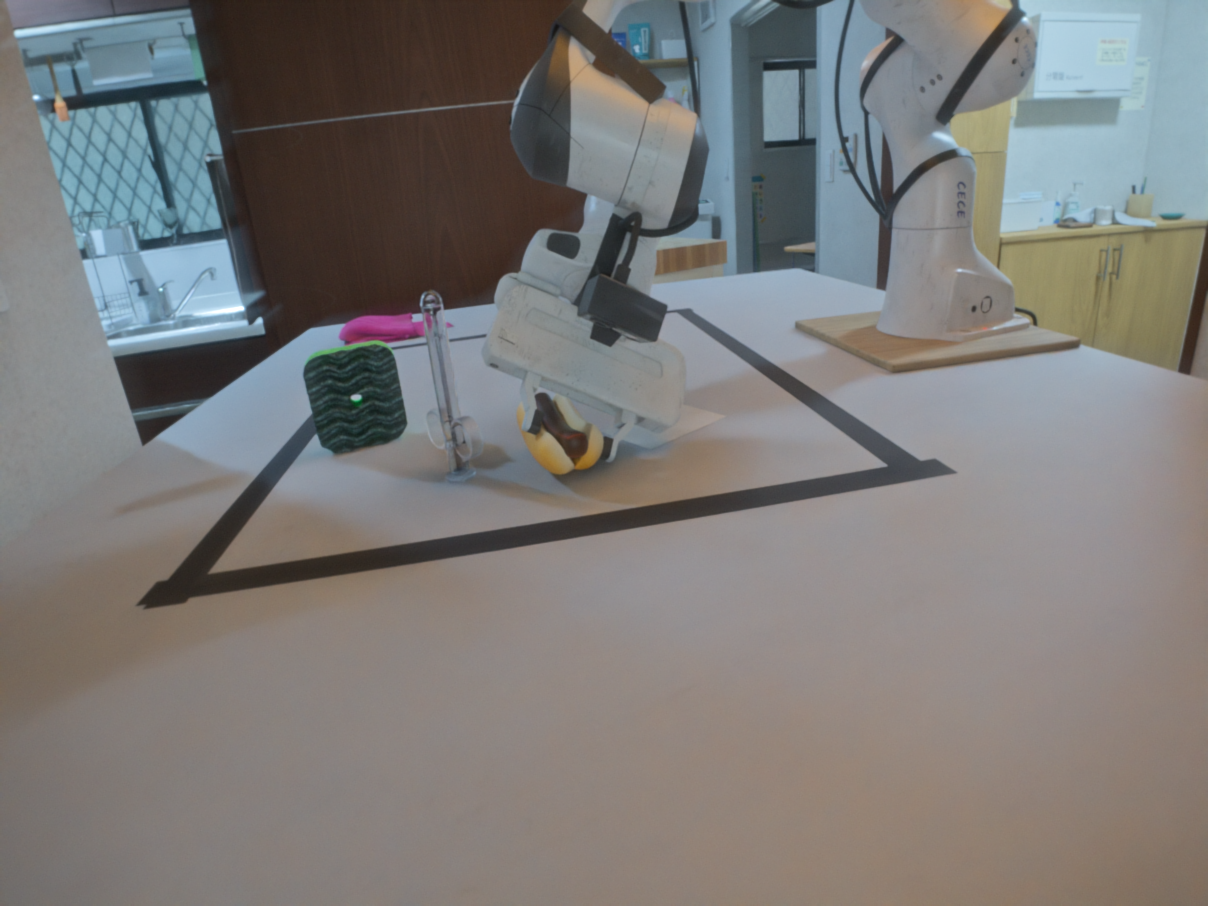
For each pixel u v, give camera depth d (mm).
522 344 573
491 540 496
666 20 4169
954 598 377
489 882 243
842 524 470
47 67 2180
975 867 229
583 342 599
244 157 1707
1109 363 759
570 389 614
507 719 323
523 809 273
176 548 528
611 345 593
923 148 837
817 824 254
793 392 758
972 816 248
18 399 664
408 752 308
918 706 305
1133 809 241
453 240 1882
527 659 365
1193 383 671
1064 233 2492
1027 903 214
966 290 865
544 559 464
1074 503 463
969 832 242
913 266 877
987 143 2320
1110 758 263
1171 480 480
